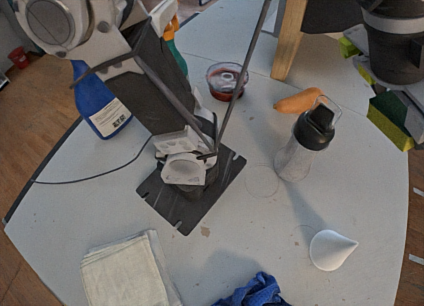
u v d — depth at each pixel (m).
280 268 0.300
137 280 0.278
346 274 0.285
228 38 0.622
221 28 0.659
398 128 0.170
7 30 1.860
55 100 1.768
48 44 0.100
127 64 0.133
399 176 0.369
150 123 0.189
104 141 0.430
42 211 0.347
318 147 0.263
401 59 0.107
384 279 0.270
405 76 0.116
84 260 0.294
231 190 0.370
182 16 2.503
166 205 0.348
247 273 0.299
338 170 0.383
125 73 0.138
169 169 0.261
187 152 0.244
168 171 0.266
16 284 0.923
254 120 0.448
